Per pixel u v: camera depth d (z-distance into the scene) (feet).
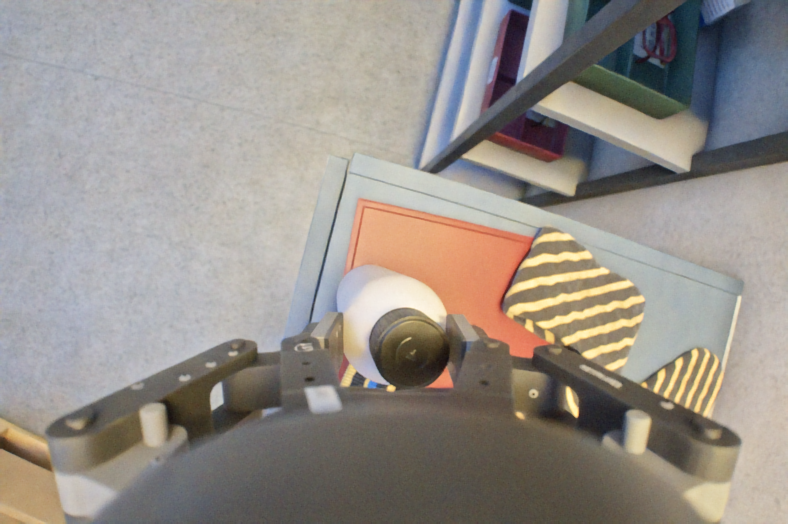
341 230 0.949
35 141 3.269
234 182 3.651
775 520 0.921
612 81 1.242
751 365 1.119
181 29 3.471
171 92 3.491
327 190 1.007
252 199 3.691
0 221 3.241
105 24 3.329
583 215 2.295
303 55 3.704
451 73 2.984
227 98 3.595
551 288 0.964
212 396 3.702
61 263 3.375
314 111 3.754
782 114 1.169
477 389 0.238
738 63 1.375
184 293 3.612
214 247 3.646
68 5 3.247
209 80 3.552
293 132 3.729
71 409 3.443
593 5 1.321
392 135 3.906
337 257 0.950
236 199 3.663
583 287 1.014
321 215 1.007
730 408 1.150
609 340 1.005
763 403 1.050
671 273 1.139
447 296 0.998
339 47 3.764
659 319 1.138
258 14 3.599
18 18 3.162
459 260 0.999
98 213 3.422
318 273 1.013
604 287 1.045
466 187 1.001
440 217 0.985
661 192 1.696
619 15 0.782
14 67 3.186
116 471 0.194
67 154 3.336
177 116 3.516
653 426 0.223
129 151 3.448
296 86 3.709
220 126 3.598
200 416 0.277
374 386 0.950
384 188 0.963
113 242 3.463
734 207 1.305
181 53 3.486
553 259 0.975
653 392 0.260
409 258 0.975
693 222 1.483
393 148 3.914
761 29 1.287
